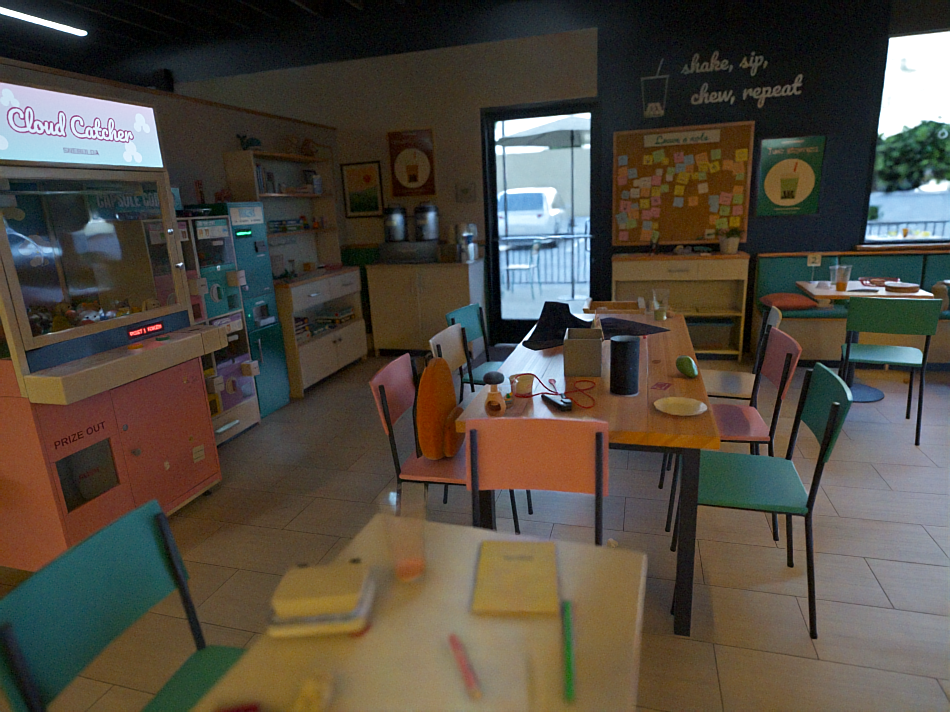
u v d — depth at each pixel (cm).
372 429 382.0
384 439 364.6
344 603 96.5
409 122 547.0
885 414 363.2
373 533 125.4
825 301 459.6
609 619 96.4
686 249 501.3
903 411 366.5
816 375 200.3
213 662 129.4
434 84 531.3
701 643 187.6
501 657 89.6
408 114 545.3
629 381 199.9
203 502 296.5
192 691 121.8
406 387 238.0
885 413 364.8
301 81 566.5
